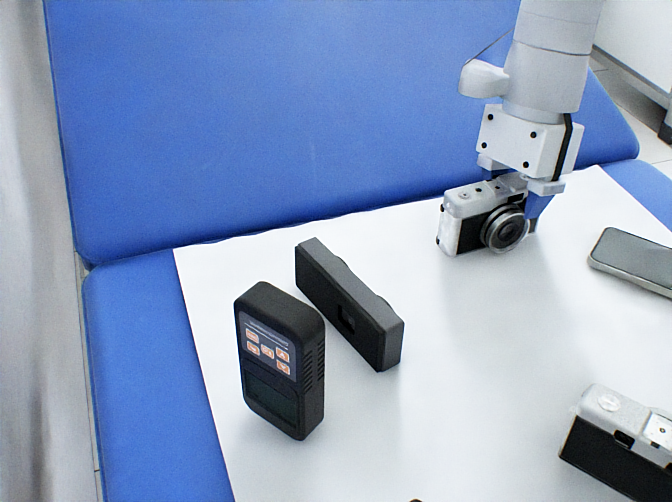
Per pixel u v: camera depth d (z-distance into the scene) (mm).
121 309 622
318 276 592
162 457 502
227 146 754
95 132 743
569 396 545
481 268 665
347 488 481
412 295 636
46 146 1428
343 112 802
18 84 1162
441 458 501
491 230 653
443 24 908
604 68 2567
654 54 2109
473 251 684
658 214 743
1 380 631
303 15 884
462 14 924
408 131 799
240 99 793
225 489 482
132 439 514
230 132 765
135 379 559
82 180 709
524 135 619
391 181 758
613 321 610
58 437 867
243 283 646
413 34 891
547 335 597
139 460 500
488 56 885
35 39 1612
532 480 486
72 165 720
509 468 493
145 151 737
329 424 524
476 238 673
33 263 961
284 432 514
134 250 683
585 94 870
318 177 747
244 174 736
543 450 505
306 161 756
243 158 747
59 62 794
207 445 511
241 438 512
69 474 887
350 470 493
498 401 541
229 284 645
